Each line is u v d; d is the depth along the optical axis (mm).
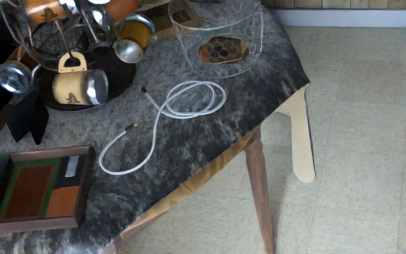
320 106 2849
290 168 2599
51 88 1770
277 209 2451
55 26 2008
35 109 1609
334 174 2536
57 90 1598
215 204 2522
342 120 2758
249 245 2347
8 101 1764
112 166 1518
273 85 1642
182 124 1589
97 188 1471
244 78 1685
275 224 2399
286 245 2320
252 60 1738
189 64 1732
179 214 2514
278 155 2665
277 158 2653
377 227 2312
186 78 1727
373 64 3006
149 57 1830
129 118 1640
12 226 1399
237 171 2636
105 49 1871
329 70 3027
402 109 2747
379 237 2279
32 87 1815
